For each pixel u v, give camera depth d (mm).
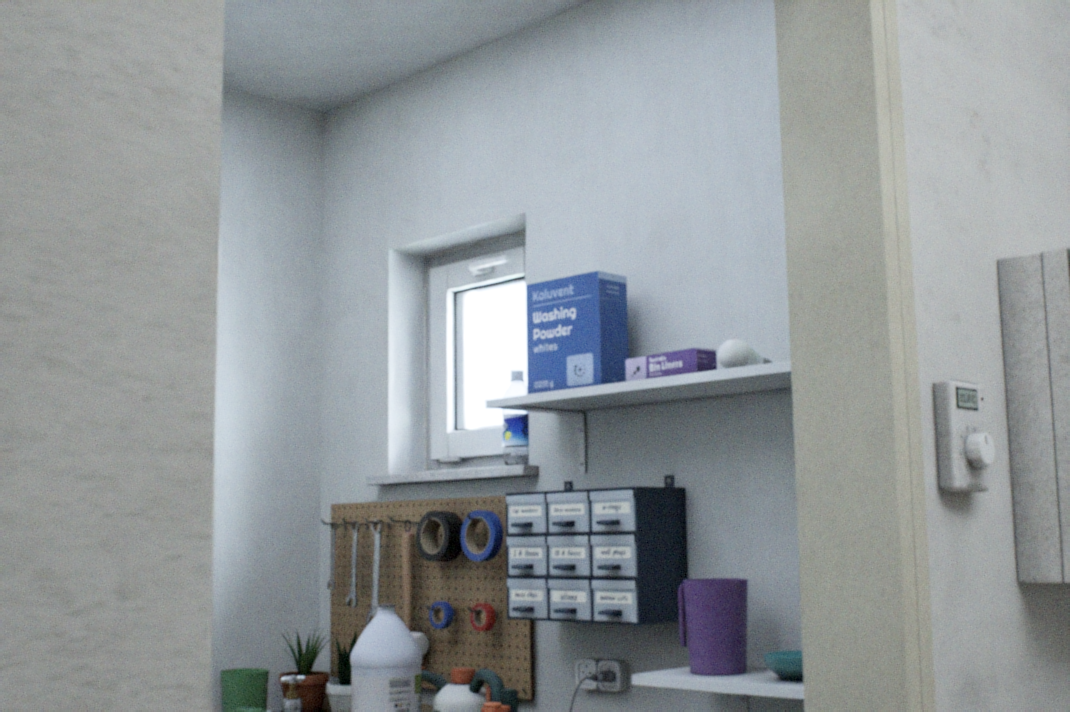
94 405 660
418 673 2708
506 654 2791
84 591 645
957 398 1406
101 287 669
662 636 2516
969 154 1553
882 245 1372
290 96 3382
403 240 3210
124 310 677
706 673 2226
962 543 1432
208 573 696
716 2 2557
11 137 643
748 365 2246
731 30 2523
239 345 3240
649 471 2577
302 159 3443
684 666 2471
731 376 2192
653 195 2632
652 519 2426
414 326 3282
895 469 1338
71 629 638
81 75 674
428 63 3165
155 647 669
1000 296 1565
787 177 1467
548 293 2618
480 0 2796
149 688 664
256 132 3346
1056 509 1492
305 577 3306
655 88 2653
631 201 2674
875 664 1334
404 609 2978
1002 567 1497
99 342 665
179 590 683
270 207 3352
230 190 3270
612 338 2541
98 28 684
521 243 3077
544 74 2896
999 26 1661
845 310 1398
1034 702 1522
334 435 3347
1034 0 1757
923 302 1426
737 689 2103
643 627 2552
